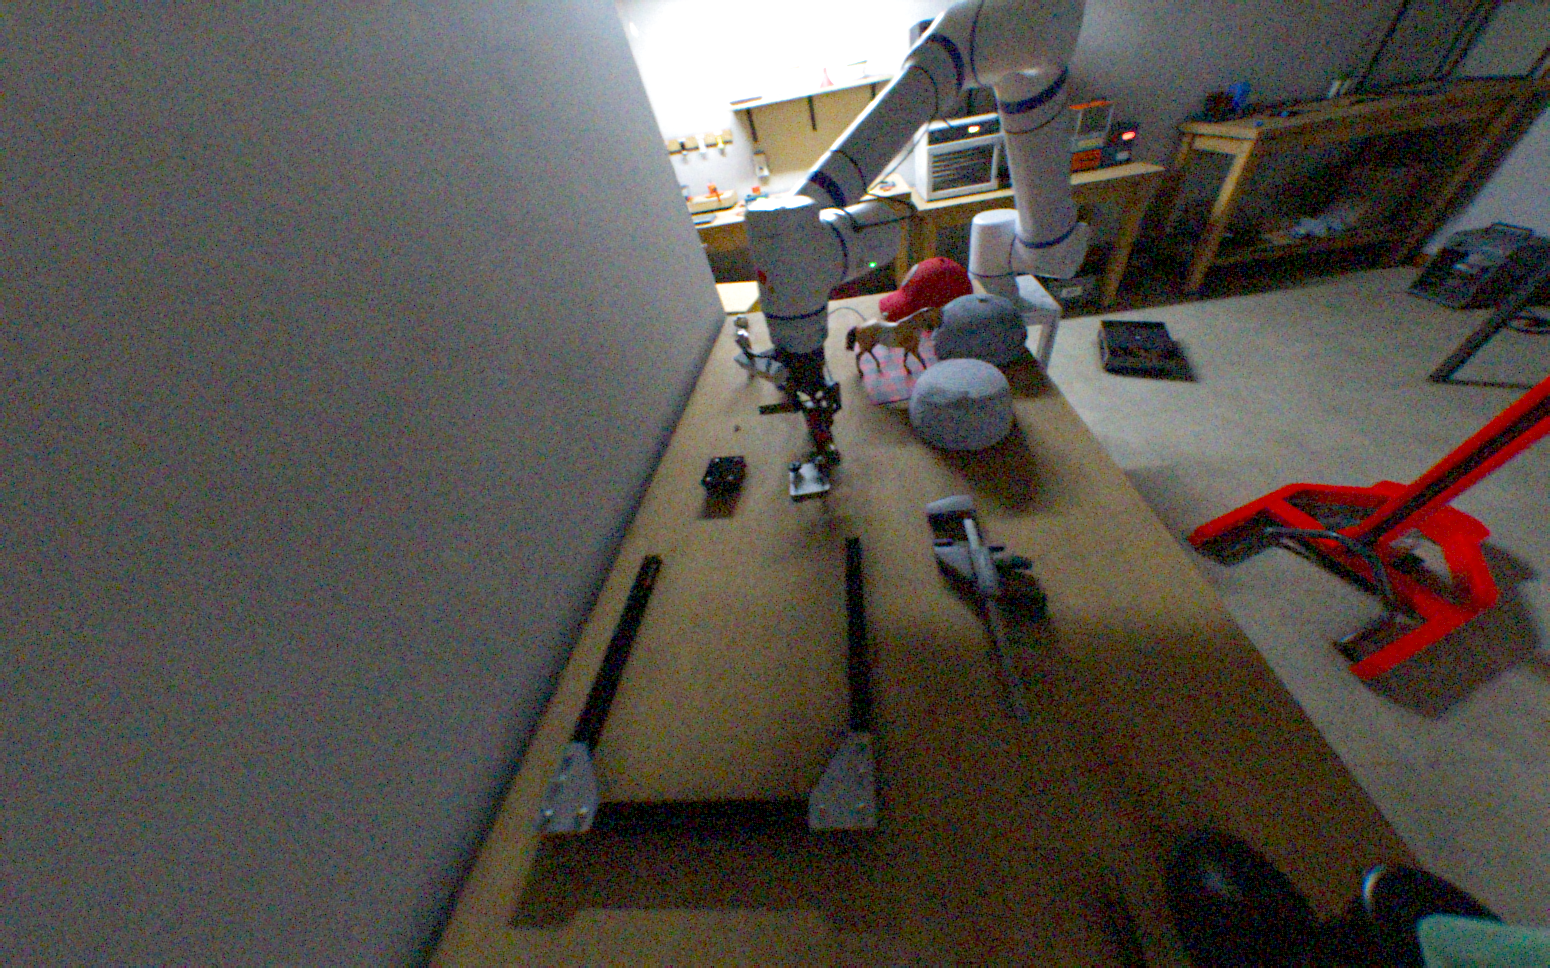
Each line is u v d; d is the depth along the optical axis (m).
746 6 2.066
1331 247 2.365
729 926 0.311
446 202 0.426
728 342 1.098
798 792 0.365
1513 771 0.857
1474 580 1.067
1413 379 1.727
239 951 0.244
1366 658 0.990
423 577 0.364
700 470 0.718
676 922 0.317
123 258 0.233
